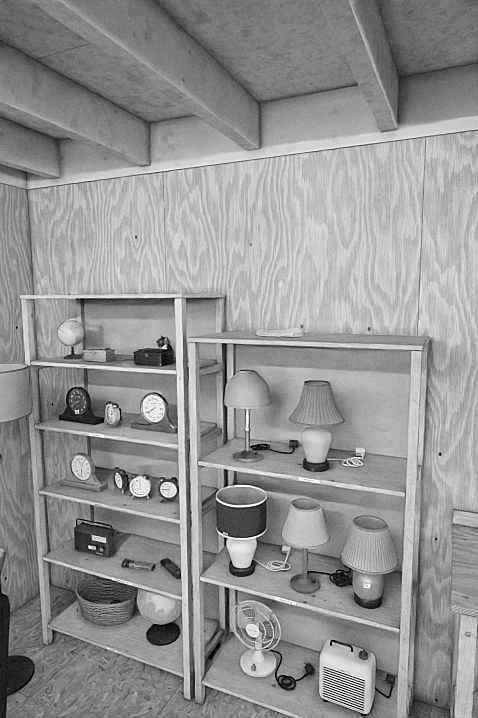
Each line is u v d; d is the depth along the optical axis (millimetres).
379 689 2109
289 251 2183
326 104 2033
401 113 1920
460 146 1855
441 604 2095
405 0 1412
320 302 2153
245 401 1941
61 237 2715
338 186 2060
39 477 2448
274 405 2281
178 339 1996
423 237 1947
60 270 2747
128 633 2471
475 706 1923
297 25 1539
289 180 2143
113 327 2614
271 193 2184
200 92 1667
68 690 2263
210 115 1767
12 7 1434
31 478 2901
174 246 2423
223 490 2180
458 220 1888
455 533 1931
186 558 2115
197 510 2060
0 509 2711
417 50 1700
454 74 1829
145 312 2517
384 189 1986
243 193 2239
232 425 2356
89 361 2329
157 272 2483
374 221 2017
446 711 2135
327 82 1949
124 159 2314
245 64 1794
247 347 2302
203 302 2370
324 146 2058
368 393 2092
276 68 1827
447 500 2032
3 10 1449
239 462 2011
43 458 2980
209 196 2312
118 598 2727
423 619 2135
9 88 1653
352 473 1878
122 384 2636
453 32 1585
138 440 2147
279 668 2231
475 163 1841
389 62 1667
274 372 2260
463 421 1969
